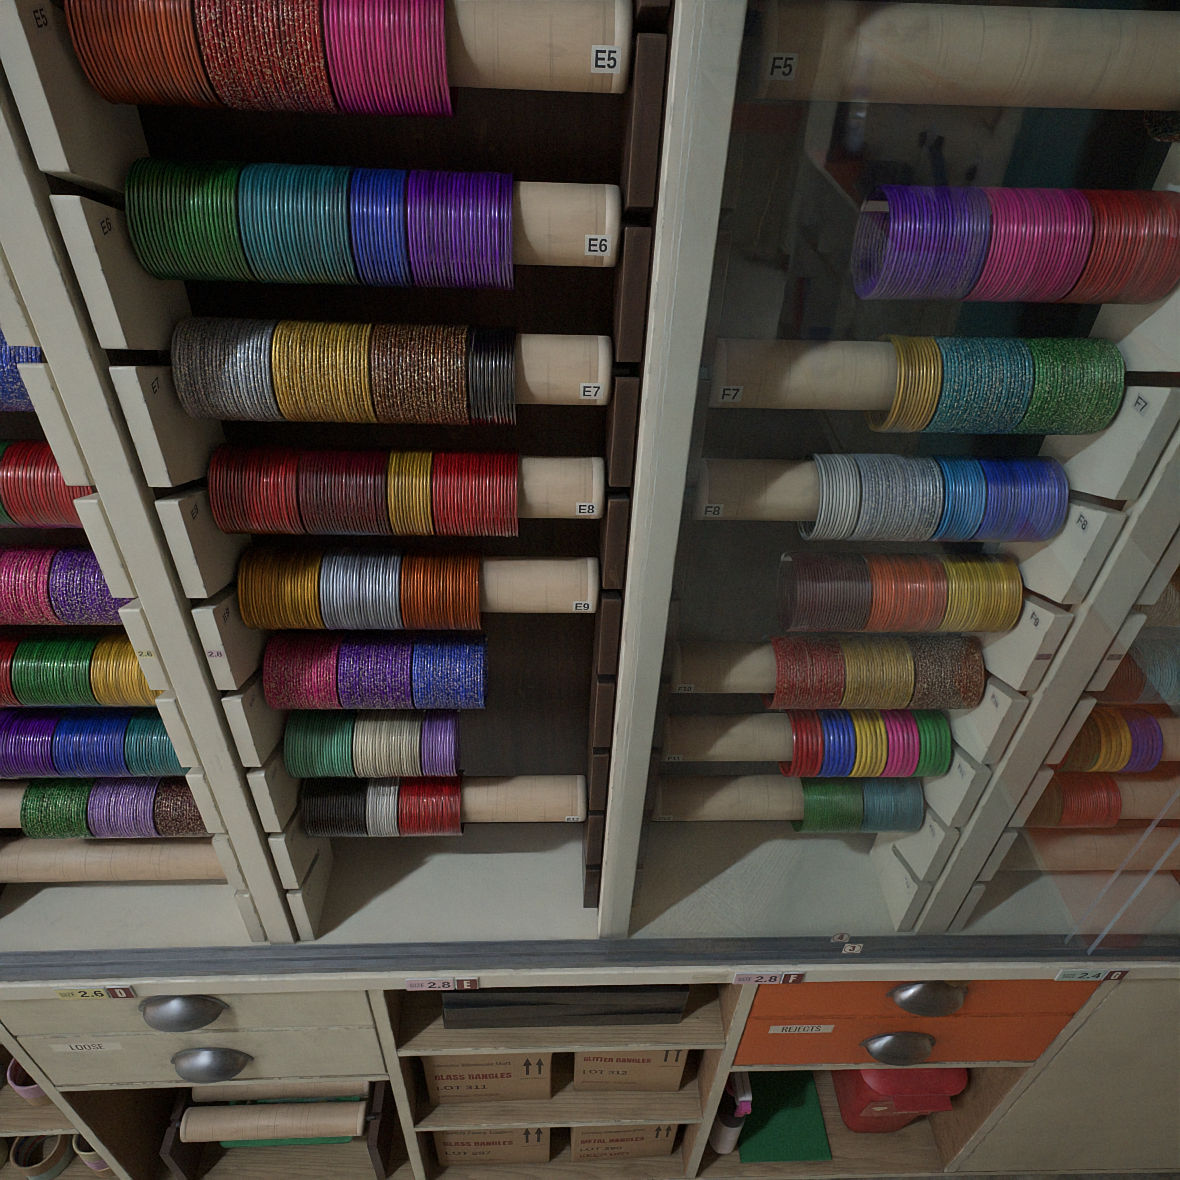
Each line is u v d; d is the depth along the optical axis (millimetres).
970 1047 1203
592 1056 1282
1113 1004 1133
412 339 579
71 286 500
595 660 802
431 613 707
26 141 458
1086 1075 1276
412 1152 1372
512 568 714
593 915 1001
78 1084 1169
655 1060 1289
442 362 584
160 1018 1015
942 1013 1073
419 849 1058
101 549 616
